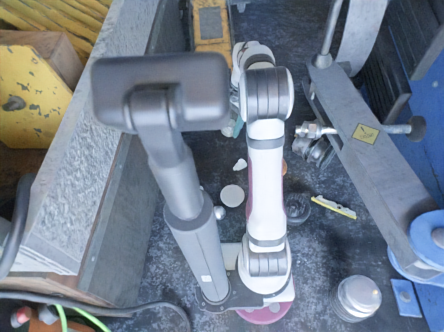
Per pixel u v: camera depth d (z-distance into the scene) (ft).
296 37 4.537
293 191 3.173
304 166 3.329
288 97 1.273
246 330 2.523
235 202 3.054
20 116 1.686
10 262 1.089
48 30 1.939
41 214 1.185
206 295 1.941
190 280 2.761
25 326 1.713
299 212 2.889
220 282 1.693
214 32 3.994
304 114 3.732
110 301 2.182
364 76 3.391
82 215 1.467
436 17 2.196
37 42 1.623
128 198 2.449
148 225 2.955
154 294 2.720
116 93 0.708
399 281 2.625
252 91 1.270
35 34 1.661
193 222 1.022
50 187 1.236
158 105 0.613
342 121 2.455
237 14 4.952
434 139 2.314
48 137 1.738
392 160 2.229
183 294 2.702
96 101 0.714
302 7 4.924
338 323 2.511
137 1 2.163
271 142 1.380
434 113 2.324
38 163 1.739
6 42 1.631
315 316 2.546
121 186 2.312
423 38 2.317
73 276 1.739
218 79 0.700
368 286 2.279
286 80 1.268
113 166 2.203
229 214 3.079
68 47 1.695
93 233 1.943
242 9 4.865
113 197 2.169
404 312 2.504
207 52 0.709
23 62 1.537
